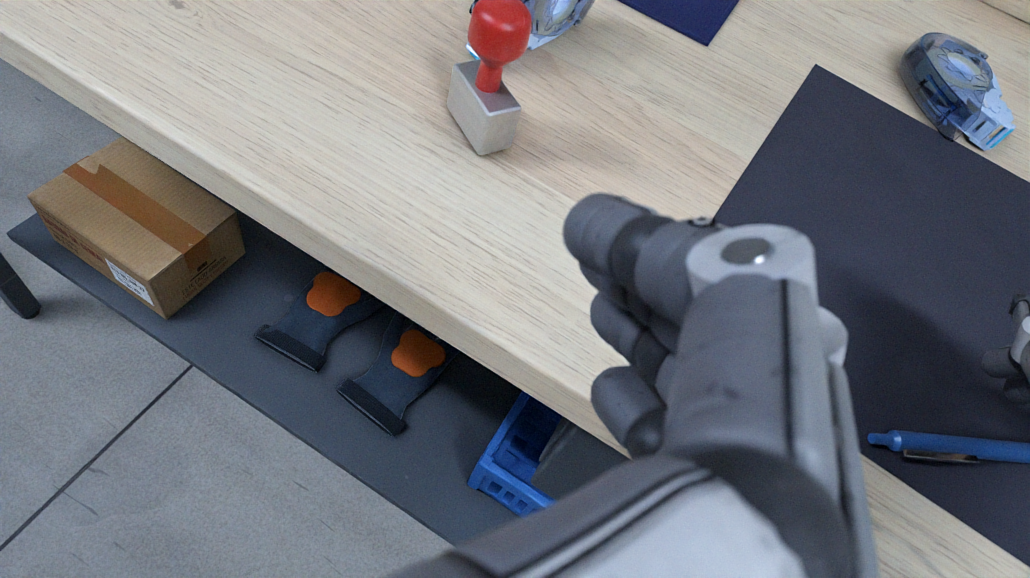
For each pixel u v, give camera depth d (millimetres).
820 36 517
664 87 438
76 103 363
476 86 348
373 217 329
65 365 1160
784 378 55
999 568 288
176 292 1034
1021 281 397
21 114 1448
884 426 317
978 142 466
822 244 381
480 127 350
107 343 1197
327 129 356
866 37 530
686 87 443
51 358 1162
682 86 443
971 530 296
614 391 140
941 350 353
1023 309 280
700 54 469
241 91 360
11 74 1506
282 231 339
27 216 1310
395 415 1016
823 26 527
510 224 344
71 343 1184
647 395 138
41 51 347
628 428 135
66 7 369
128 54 358
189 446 1124
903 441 303
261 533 1070
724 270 72
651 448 129
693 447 53
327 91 373
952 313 370
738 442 51
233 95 357
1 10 358
